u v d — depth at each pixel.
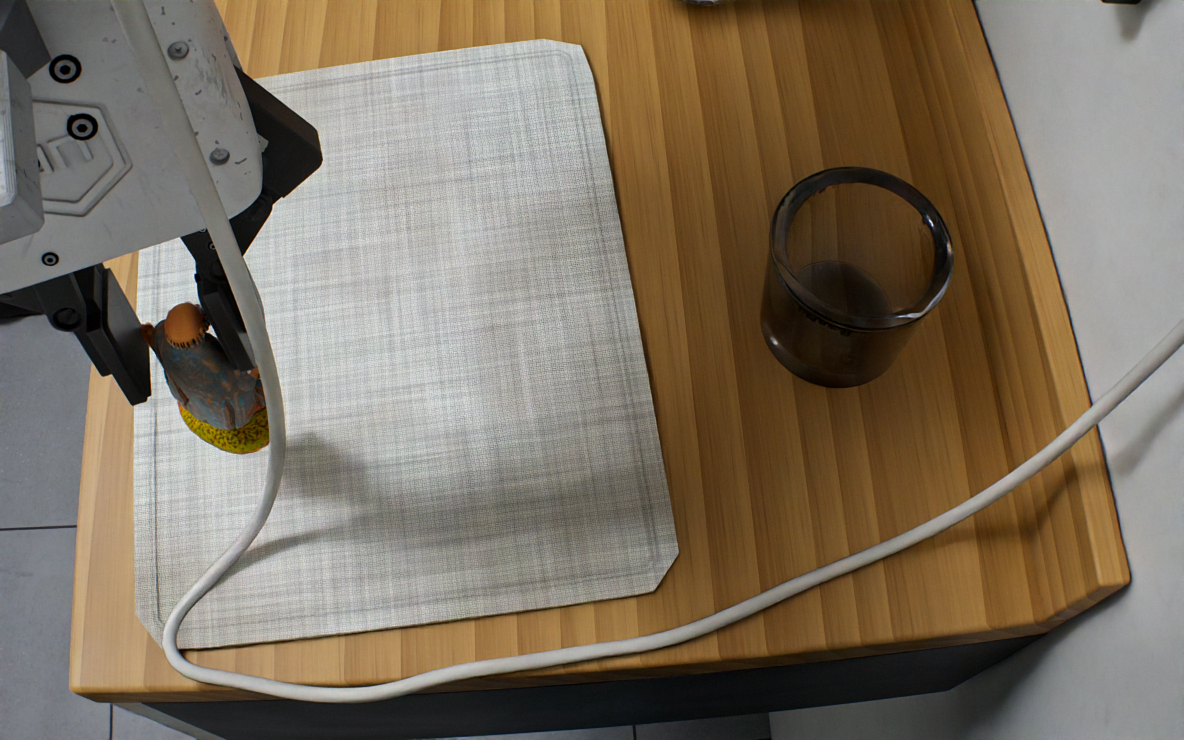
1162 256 0.373
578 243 0.525
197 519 0.470
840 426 0.494
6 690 1.250
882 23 0.586
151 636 0.453
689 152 0.550
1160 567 0.386
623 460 0.483
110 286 0.360
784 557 0.470
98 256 0.309
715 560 0.470
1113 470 0.422
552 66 0.566
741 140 0.553
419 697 0.482
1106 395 0.374
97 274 0.355
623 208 0.537
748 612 0.455
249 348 0.377
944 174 0.547
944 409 0.497
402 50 0.575
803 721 1.064
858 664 0.499
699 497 0.481
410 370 0.499
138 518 0.470
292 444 0.484
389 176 0.539
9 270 0.302
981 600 0.463
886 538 0.474
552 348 0.503
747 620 0.460
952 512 0.457
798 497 0.481
